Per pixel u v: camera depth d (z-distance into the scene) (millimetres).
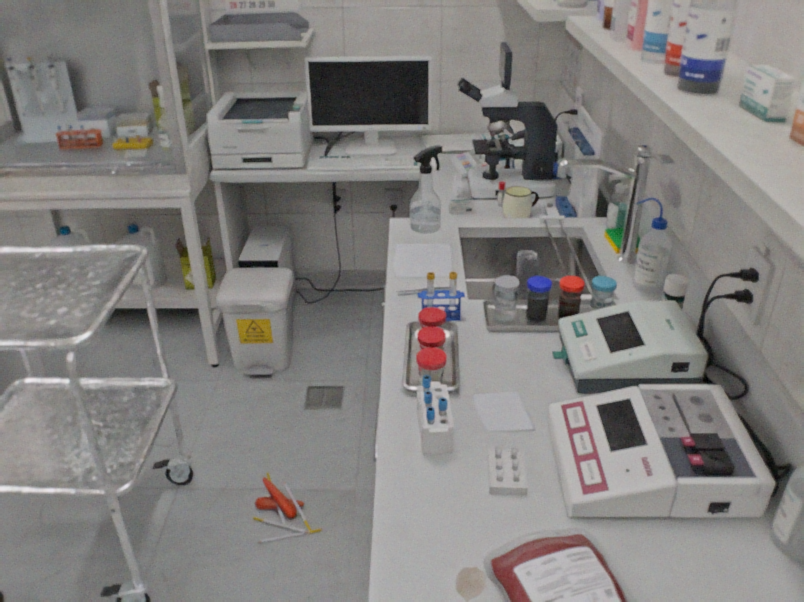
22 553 2152
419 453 1225
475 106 3086
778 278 1227
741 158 869
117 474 1814
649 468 1082
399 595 981
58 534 2217
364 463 2486
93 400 2075
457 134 3114
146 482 2414
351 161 2833
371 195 3305
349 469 2462
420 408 1237
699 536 1059
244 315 2804
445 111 3099
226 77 3033
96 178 2582
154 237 3087
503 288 1520
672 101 1089
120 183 2591
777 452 1191
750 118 1014
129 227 3068
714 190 1491
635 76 1230
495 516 1102
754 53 1300
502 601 970
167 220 3380
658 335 1346
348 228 3392
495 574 986
